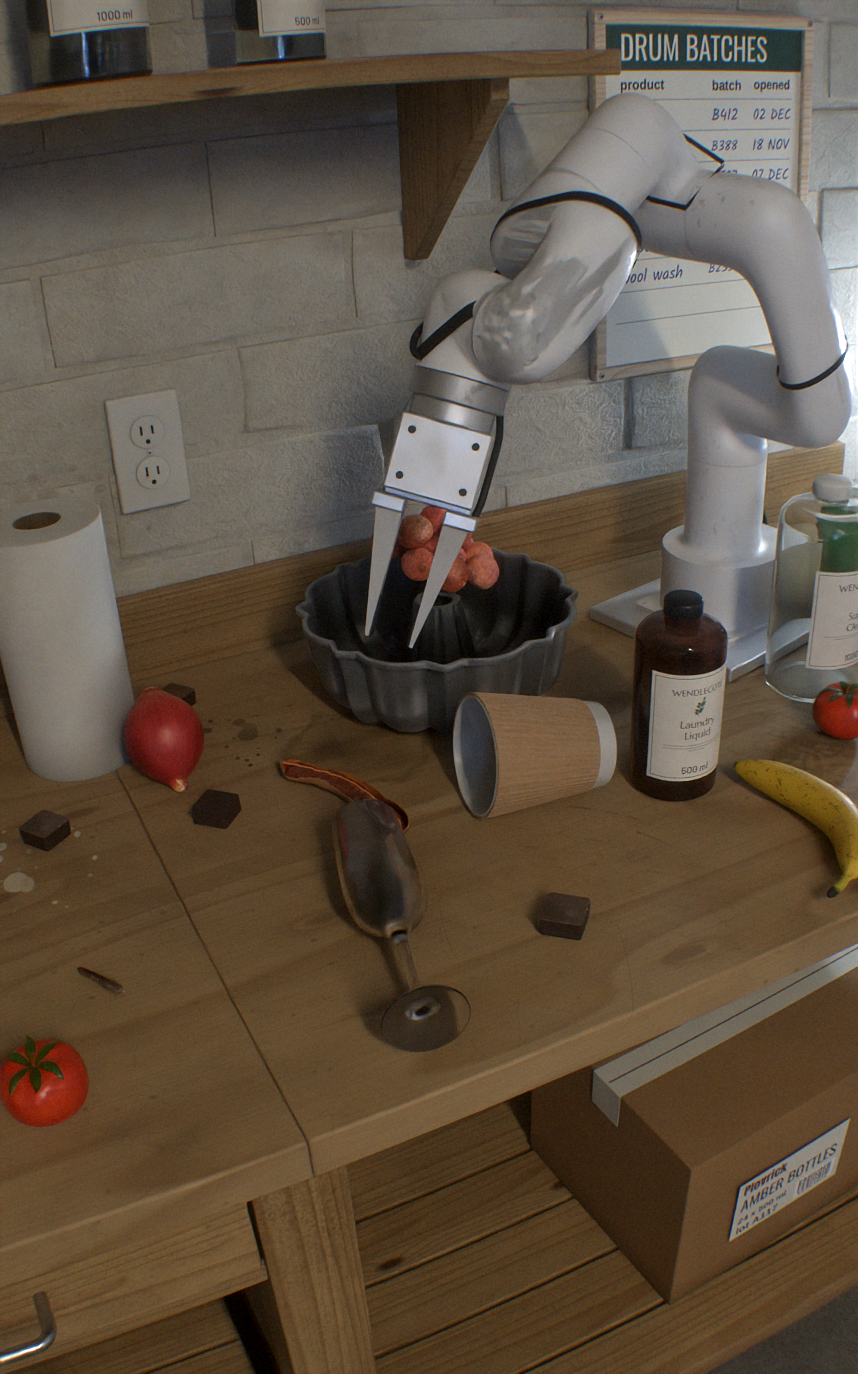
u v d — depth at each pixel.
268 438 1.197
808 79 1.245
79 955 0.871
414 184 1.098
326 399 1.201
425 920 0.890
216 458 1.179
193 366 1.125
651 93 1.181
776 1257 1.363
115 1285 0.764
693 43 1.172
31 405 1.073
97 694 1.044
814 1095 1.257
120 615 1.187
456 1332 1.308
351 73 0.846
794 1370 1.410
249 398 1.166
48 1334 0.708
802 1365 1.415
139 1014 0.816
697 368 1.141
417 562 1.142
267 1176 0.714
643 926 0.871
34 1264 0.664
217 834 0.995
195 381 1.133
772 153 1.277
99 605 1.018
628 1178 1.316
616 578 1.388
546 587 1.196
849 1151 1.371
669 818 0.984
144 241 1.051
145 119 0.997
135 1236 0.689
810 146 1.307
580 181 0.901
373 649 1.244
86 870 0.960
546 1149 1.499
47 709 1.035
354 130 1.083
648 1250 1.326
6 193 0.975
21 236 0.998
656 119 0.912
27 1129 0.727
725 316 1.352
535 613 1.216
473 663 1.034
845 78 1.283
